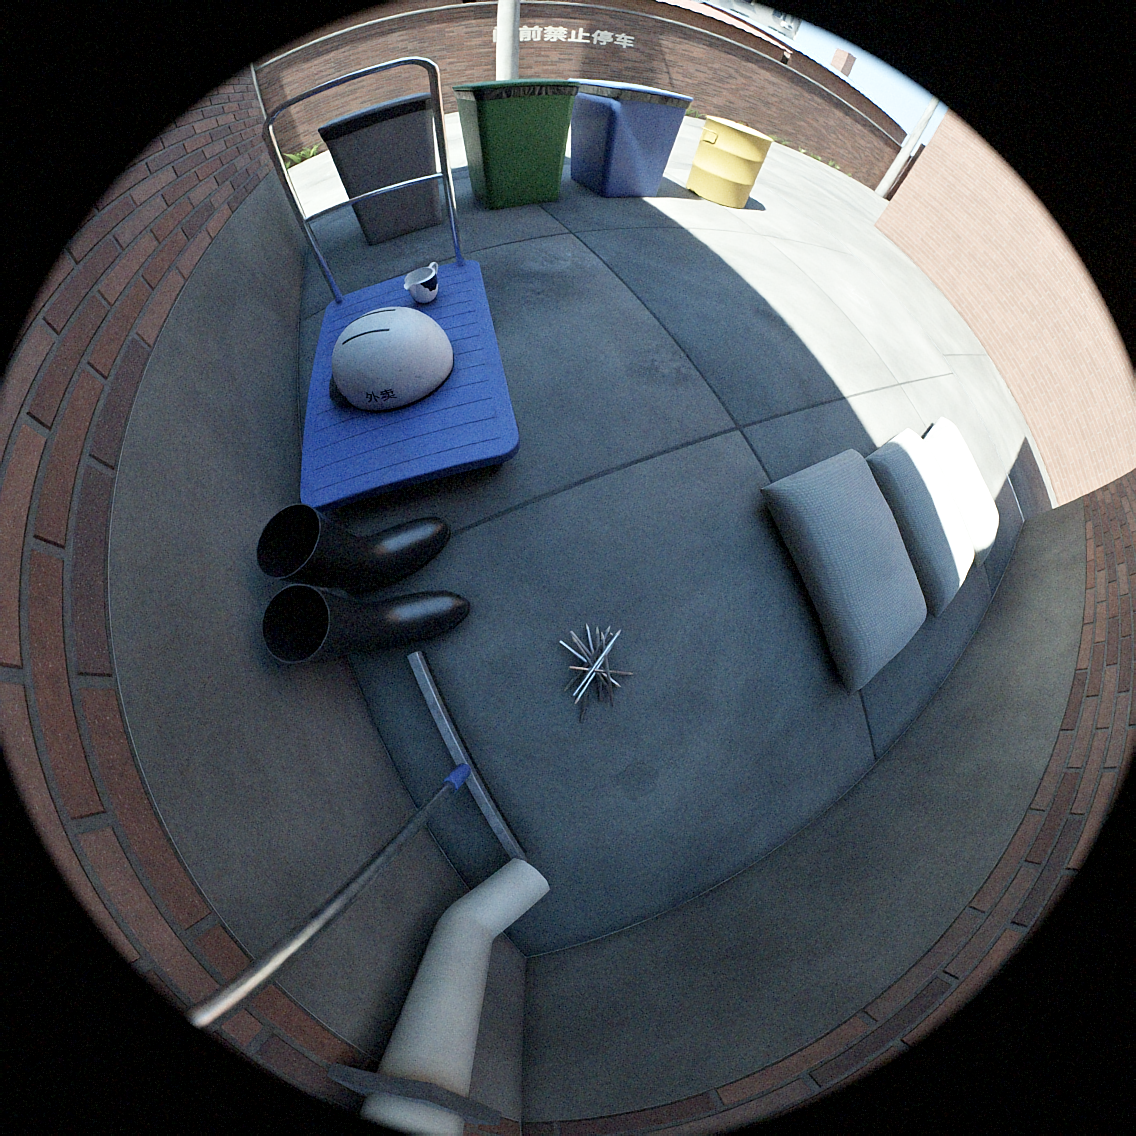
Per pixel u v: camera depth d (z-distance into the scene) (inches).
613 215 43.27
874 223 73.94
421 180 18.29
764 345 37.54
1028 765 8.73
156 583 9.48
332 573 20.14
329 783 16.72
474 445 25.39
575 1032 10.42
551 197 42.57
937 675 29.79
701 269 40.56
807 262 46.13
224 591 14.77
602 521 30.83
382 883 14.86
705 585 30.21
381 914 12.62
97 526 5.91
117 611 6.60
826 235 53.50
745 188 43.20
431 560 29.28
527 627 28.64
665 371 34.94
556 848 24.73
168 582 10.36
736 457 33.16
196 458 14.05
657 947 18.79
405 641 25.47
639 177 40.97
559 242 39.88
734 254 42.97
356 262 38.04
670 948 18.13
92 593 5.27
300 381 32.59
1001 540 36.25
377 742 25.06
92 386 4.46
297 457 29.39
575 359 34.49
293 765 14.58
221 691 11.86
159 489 10.51
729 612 29.85
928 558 28.37
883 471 30.42
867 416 36.86
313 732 17.98
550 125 26.52
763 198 54.93
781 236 48.14
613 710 27.64
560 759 26.55
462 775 22.36
